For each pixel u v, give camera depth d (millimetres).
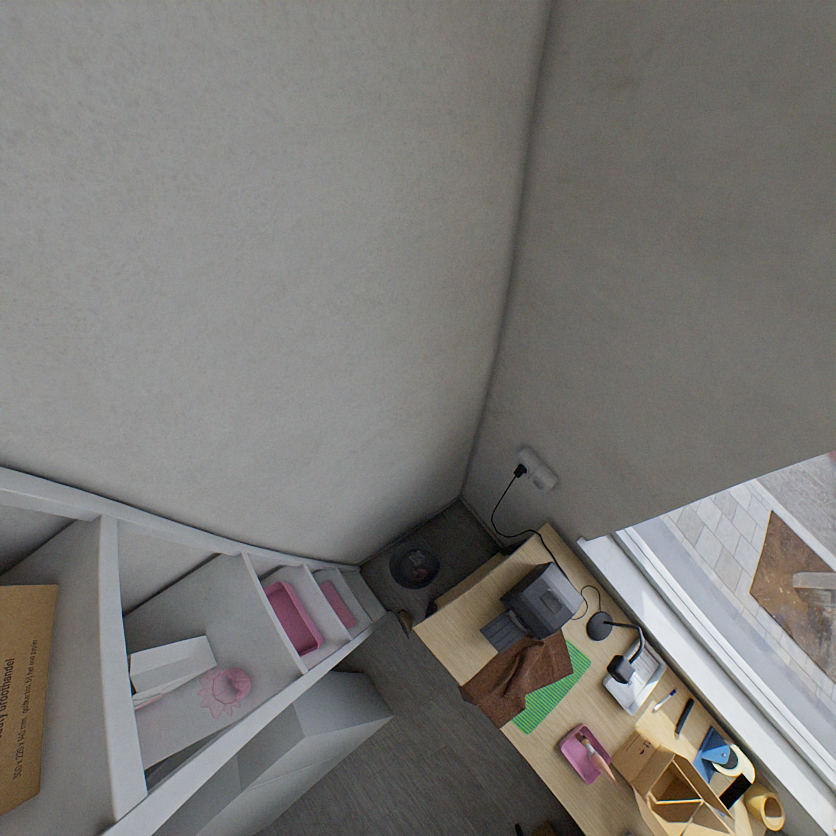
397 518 1308
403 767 888
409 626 1300
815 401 140
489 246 408
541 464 786
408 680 1220
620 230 253
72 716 98
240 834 480
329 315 343
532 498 966
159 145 97
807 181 85
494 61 155
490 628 676
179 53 70
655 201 191
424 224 311
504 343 656
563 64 156
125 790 81
